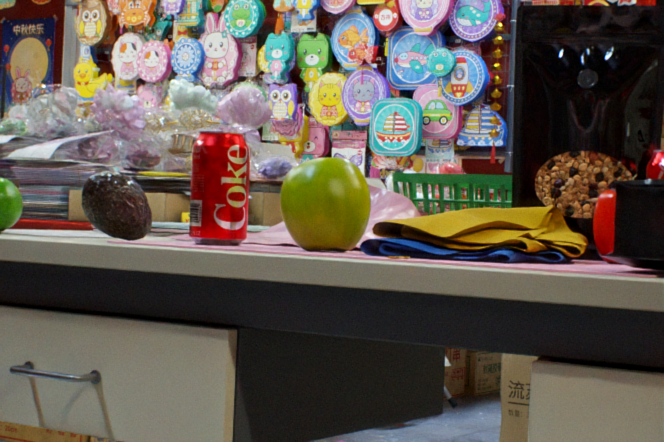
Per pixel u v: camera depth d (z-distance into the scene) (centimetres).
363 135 683.0
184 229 187.1
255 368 140.7
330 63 696.2
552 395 118.3
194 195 147.5
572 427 117.3
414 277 122.6
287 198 140.2
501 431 410.7
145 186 438.0
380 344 161.6
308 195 138.6
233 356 137.8
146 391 142.4
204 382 138.4
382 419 162.7
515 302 122.2
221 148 146.2
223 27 721.4
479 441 503.8
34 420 150.8
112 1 762.7
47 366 149.9
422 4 658.0
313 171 139.4
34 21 996.1
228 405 137.5
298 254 133.4
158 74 736.8
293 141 696.3
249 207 461.0
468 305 124.7
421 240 133.6
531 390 119.4
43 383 150.1
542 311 120.8
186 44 727.3
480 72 634.4
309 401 149.4
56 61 984.1
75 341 147.8
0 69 1013.9
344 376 155.2
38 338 150.7
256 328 140.6
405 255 133.0
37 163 453.4
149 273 144.7
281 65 694.5
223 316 139.4
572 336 119.3
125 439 143.8
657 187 117.5
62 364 148.7
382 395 162.4
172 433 140.5
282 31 719.5
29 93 997.5
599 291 113.3
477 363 633.6
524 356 406.8
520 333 121.9
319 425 151.2
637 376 114.3
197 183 147.1
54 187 460.2
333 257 131.3
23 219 451.3
